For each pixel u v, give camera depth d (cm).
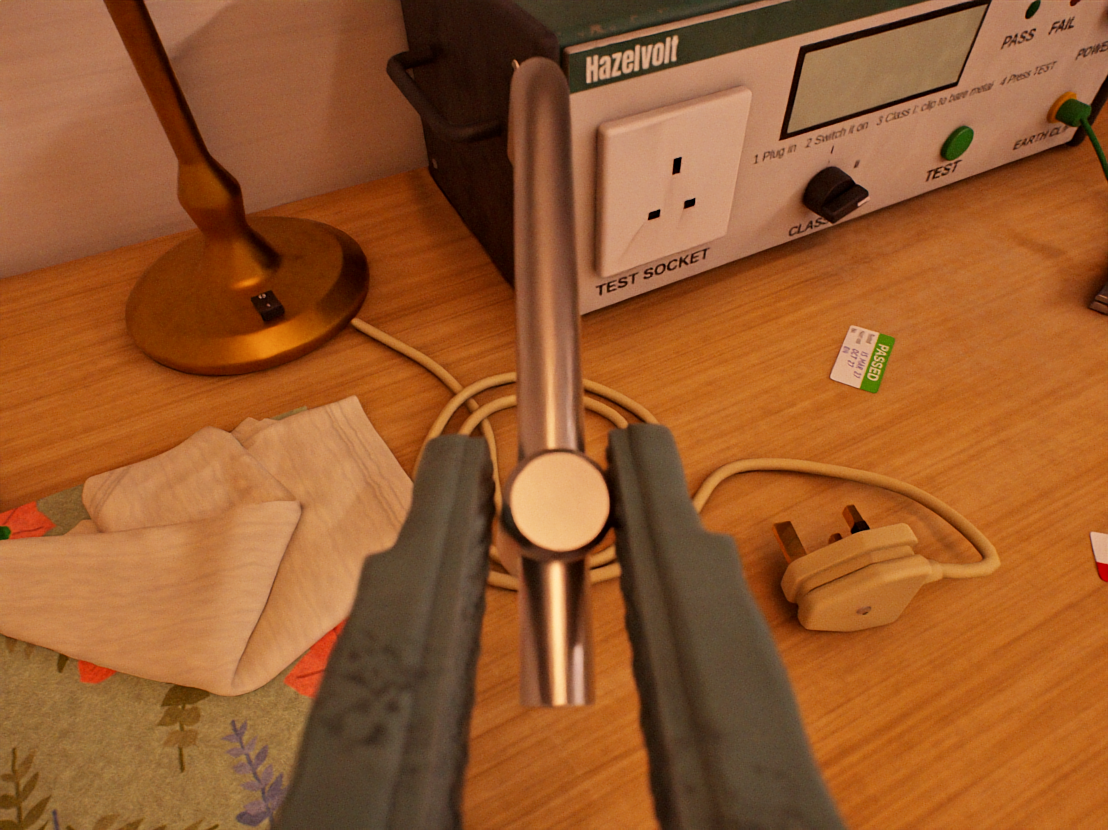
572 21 31.1
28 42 41.4
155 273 43.7
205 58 45.8
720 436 36.9
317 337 41.2
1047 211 49.3
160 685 28.7
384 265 47.2
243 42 46.1
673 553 9.2
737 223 42.4
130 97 45.4
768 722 6.9
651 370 40.1
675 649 7.8
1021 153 51.2
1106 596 30.6
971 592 30.8
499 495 34.2
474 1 33.5
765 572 31.7
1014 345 40.7
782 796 6.2
